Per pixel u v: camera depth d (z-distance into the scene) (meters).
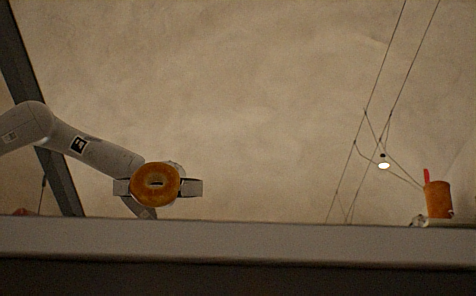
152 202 1.057
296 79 3.624
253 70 3.584
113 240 0.485
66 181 3.974
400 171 3.982
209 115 3.940
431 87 3.293
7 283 0.475
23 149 4.122
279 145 4.257
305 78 3.593
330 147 4.159
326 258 0.485
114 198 4.695
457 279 0.491
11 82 2.951
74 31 3.139
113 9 3.063
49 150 3.492
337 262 0.486
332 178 4.464
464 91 3.151
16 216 0.493
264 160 4.416
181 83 3.629
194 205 4.882
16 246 0.480
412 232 0.499
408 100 3.467
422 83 3.308
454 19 2.868
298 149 4.267
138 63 3.440
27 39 3.016
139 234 0.489
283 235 0.493
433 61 3.145
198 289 0.479
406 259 0.487
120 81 3.543
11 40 2.794
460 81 3.138
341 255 0.487
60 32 3.115
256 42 3.344
